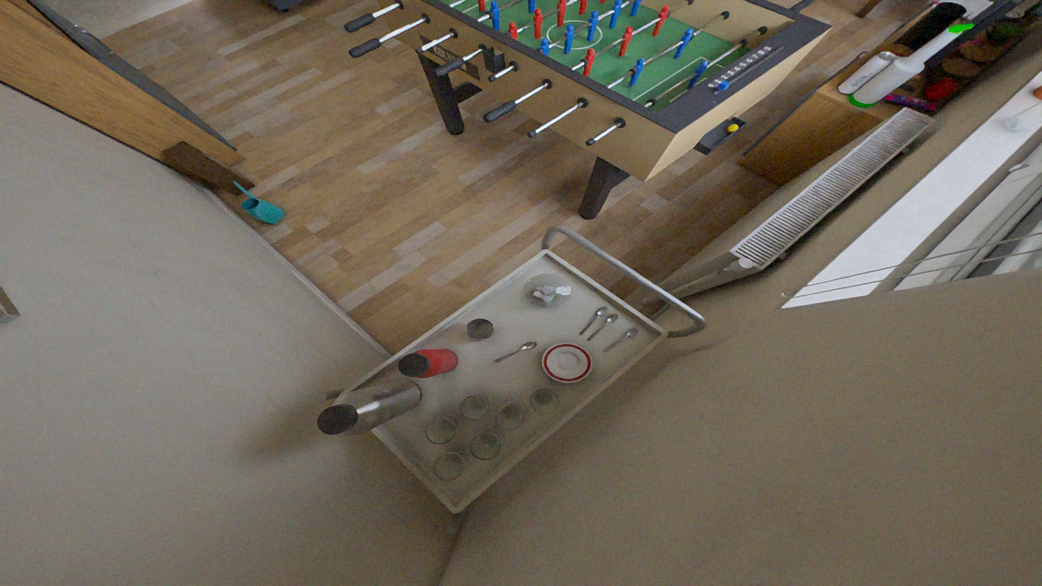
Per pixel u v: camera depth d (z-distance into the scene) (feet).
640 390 2.616
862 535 0.746
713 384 1.870
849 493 0.845
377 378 2.604
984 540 0.609
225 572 1.333
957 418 0.828
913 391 0.977
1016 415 0.748
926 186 2.466
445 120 6.304
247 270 4.224
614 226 5.816
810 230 3.393
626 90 3.869
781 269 2.897
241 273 4.013
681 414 1.815
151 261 2.907
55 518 1.138
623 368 2.514
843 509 0.821
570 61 4.064
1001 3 3.226
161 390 1.856
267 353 2.900
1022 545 0.573
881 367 1.142
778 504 0.952
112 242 2.755
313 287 5.408
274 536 1.587
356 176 6.347
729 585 0.846
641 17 4.316
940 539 0.651
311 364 3.260
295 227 5.982
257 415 2.187
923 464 0.789
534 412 2.485
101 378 1.679
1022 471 0.658
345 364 3.793
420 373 1.944
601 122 3.556
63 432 1.369
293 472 1.987
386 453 2.819
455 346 2.676
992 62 4.739
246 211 5.645
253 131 6.821
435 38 4.272
